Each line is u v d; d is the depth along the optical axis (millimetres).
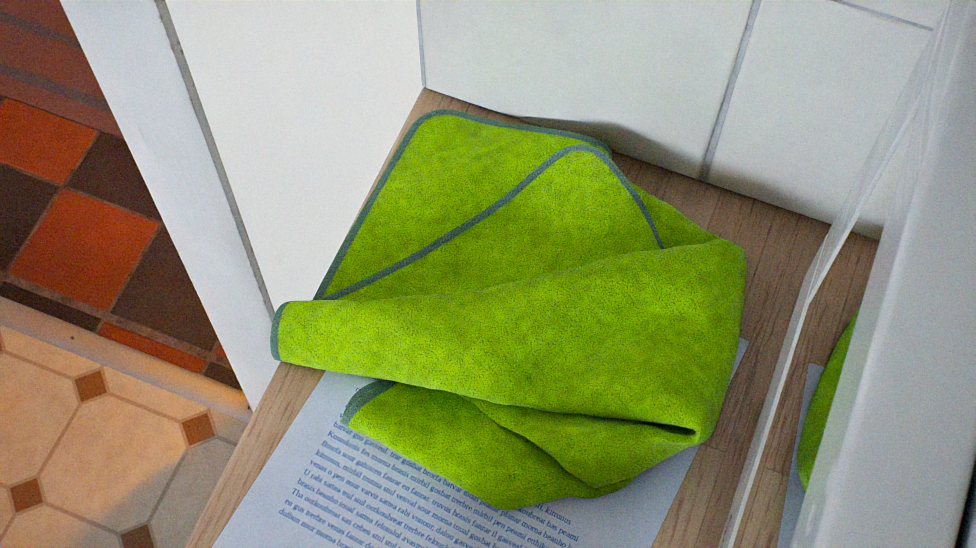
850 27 484
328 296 582
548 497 533
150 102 759
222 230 901
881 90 508
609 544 534
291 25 651
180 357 1556
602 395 533
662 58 545
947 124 327
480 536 535
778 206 608
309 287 961
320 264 913
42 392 1534
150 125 782
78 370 1548
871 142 539
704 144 588
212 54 709
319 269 922
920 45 478
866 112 523
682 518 539
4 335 1569
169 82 737
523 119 629
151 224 1644
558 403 541
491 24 572
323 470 548
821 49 501
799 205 600
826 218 601
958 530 280
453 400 556
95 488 1479
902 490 282
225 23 674
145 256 1622
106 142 1702
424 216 599
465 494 543
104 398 1531
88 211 1652
